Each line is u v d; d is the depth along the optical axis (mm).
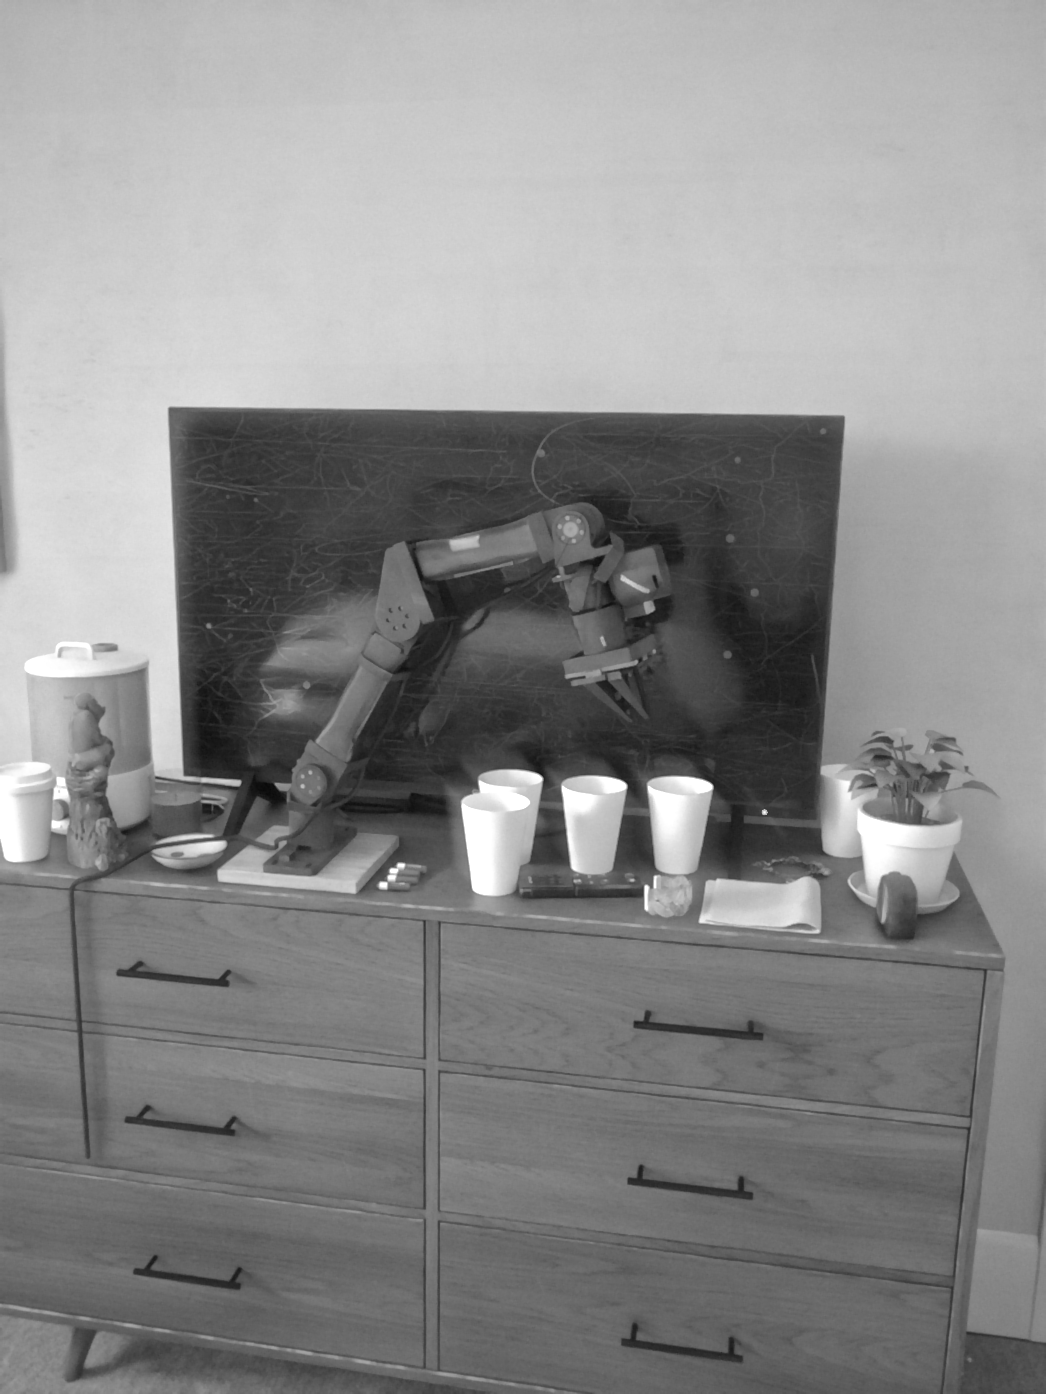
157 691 2103
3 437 2061
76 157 1943
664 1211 1608
